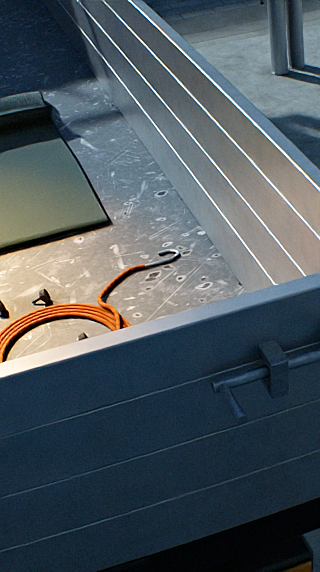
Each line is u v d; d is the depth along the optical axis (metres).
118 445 0.967
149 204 1.783
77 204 1.789
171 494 1.043
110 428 0.948
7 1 2.988
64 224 1.730
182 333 0.904
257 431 1.028
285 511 1.173
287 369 0.930
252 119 1.253
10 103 2.134
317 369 1.001
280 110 3.849
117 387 0.917
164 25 1.601
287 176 1.175
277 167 1.202
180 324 0.901
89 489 0.993
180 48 1.500
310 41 4.476
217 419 0.994
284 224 1.239
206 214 1.628
